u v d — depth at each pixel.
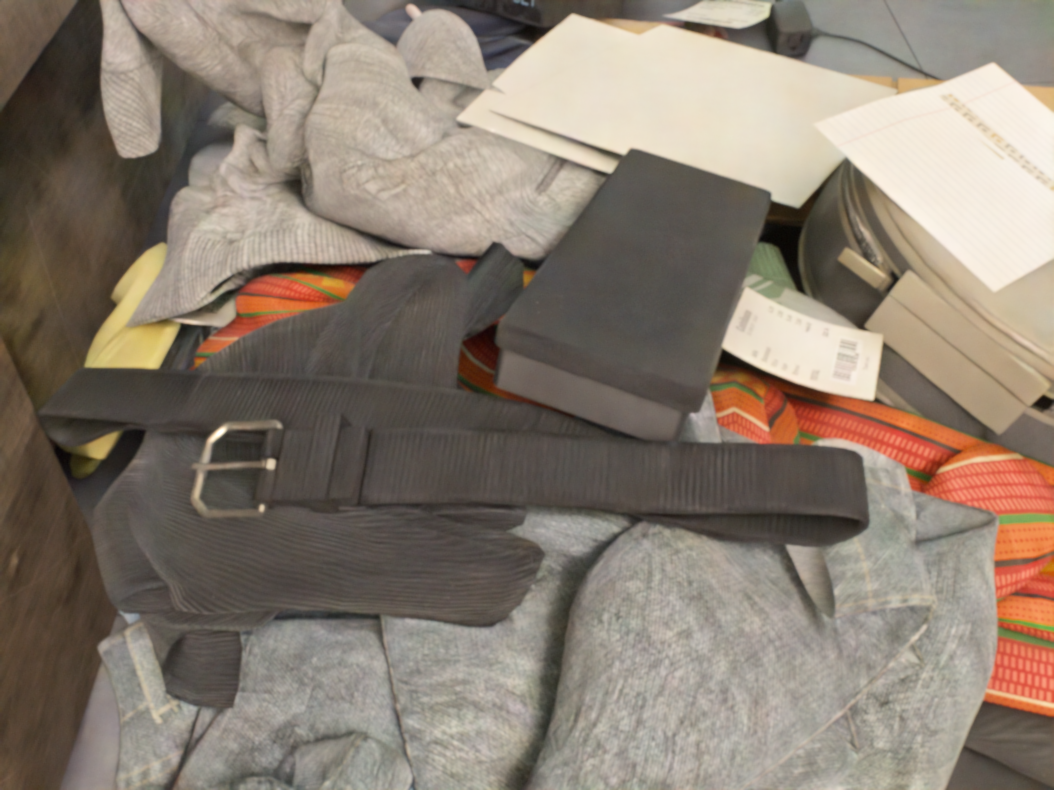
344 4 1.340
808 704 0.446
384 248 0.711
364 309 0.568
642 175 0.689
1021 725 0.514
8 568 0.542
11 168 0.727
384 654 0.496
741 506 0.459
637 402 0.500
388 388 0.522
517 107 0.811
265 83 0.801
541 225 0.711
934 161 0.672
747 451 0.478
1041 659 0.525
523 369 0.509
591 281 0.553
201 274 0.689
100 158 0.868
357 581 0.477
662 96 0.886
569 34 0.990
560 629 0.491
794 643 0.457
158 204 0.990
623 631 0.438
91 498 0.769
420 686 0.478
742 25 1.173
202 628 0.512
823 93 0.962
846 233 0.675
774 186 0.755
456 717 0.471
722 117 0.864
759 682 0.443
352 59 0.771
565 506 0.471
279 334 0.581
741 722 0.436
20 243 0.736
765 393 0.624
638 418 0.504
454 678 0.478
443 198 0.695
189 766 0.485
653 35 1.038
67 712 0.599
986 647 0.483
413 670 0.484
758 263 0.712
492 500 0.474
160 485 0.535
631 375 0.491
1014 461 0.581
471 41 0.864
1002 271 0.624
